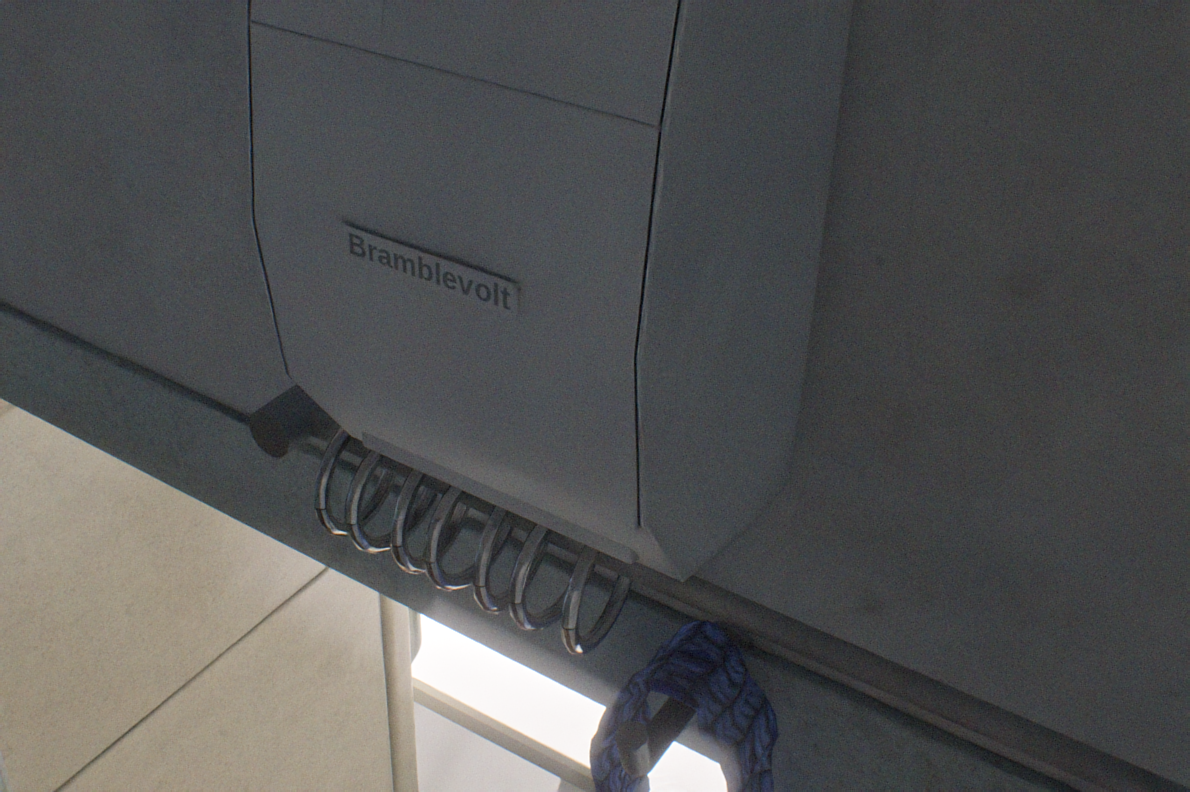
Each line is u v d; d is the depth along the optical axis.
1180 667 0.293
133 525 1.306
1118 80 0.249
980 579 0.314
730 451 0.275
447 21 0.224
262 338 0.432
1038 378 0.284
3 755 1.246
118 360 0.484
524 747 1.999
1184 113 0.244
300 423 0.364
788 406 0.299
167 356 0.468
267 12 0.245
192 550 1.393
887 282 0.295
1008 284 0.279
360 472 0.346
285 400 0.366
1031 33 0.254
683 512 0.262
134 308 0.467
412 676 2.065
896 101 0.276
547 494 0.265
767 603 0.356
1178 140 0.247
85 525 1.251
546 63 0.215
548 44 0.214
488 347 0.245
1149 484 0.279
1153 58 0.243
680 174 0.215
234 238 0.419
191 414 0.466
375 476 0.427
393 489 0.422
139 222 0.444
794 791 0.374
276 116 0.253
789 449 0.309
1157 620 0.292
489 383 0.251
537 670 0.416
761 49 0.228
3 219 0.492
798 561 0.343
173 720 1.449
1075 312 0.273
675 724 0.339
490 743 2.633
